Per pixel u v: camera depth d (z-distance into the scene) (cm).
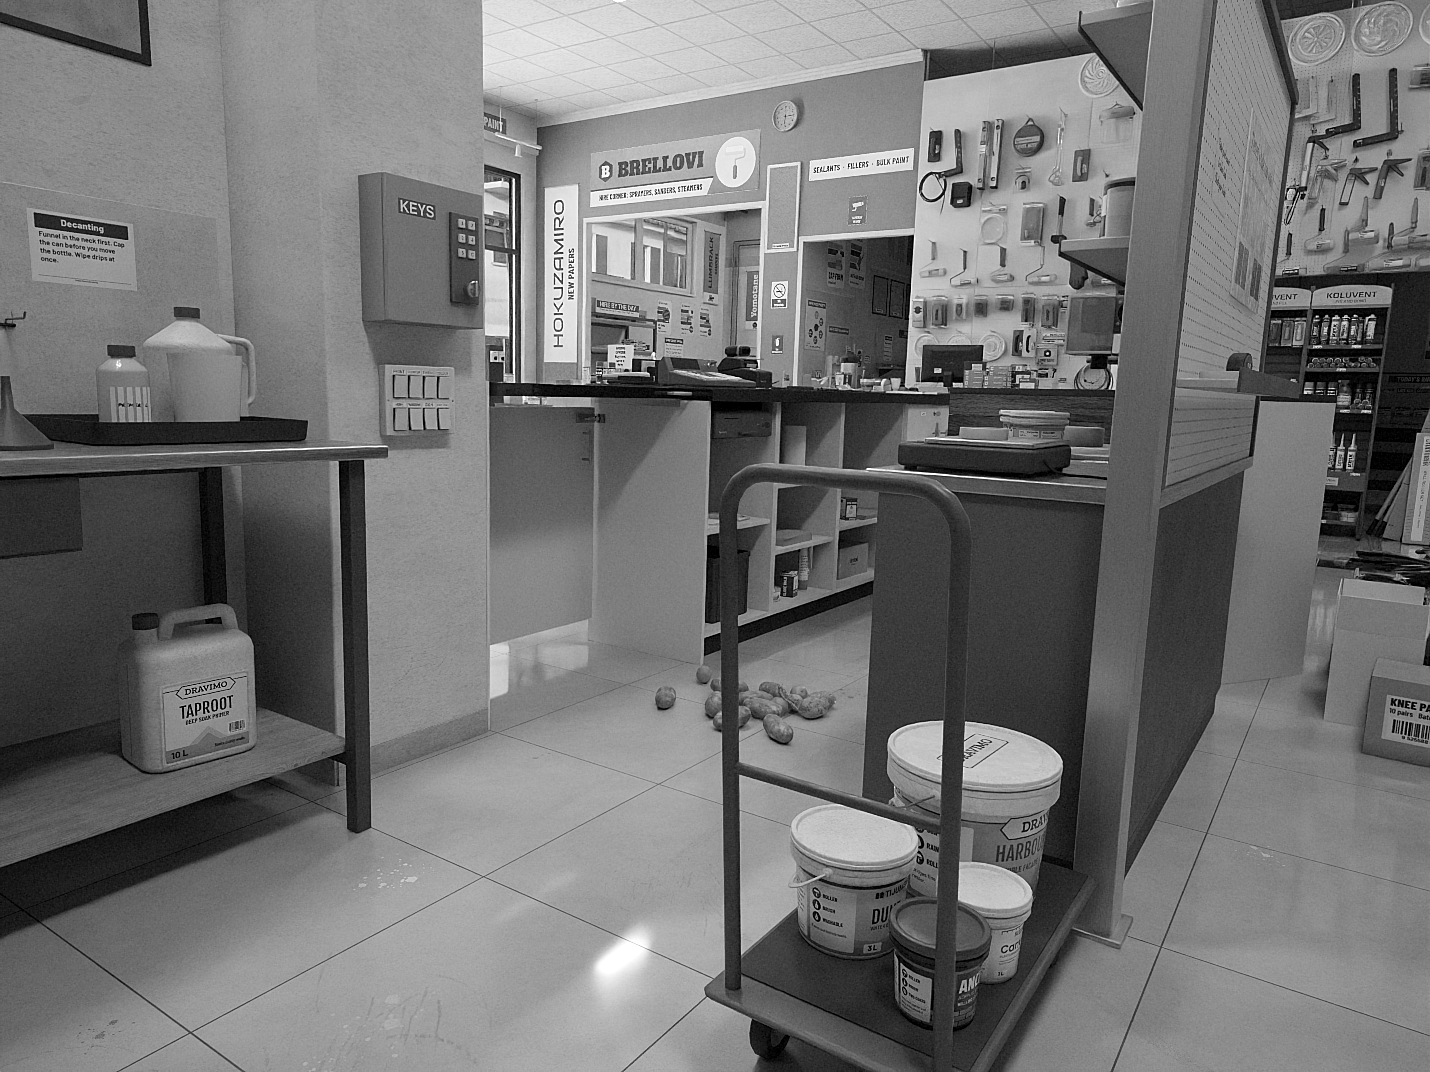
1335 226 759.0
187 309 212.7
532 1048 150.4
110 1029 152.9
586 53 964.7
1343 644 314.4
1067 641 192.7
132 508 232.8
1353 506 782.4
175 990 162.6
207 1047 149.2
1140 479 173.7
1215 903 200.7
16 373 208.2
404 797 238.5
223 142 241.5
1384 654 308.6
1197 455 218.0
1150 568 178.7
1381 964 181.5
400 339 245.1
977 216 913.4
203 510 241.7
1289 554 360.9
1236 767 275.8
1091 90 845.7
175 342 207.8
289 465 241.4
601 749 273.3
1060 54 930.7
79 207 214.7
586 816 230.8
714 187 1073.1
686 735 286.3
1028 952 153.2
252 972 167.8
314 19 217.9
